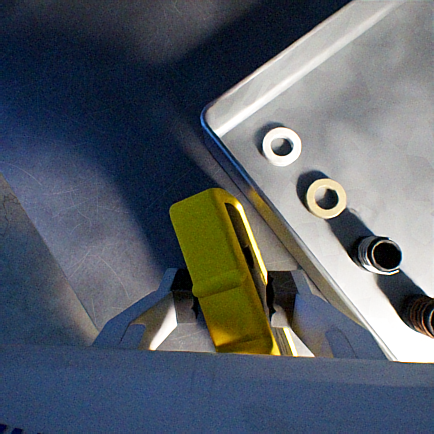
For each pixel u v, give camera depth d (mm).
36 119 166
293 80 158
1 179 1059
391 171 148
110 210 155
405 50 159
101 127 163
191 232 85
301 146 152
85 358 52
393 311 136
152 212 154
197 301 96
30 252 1008
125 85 167
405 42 159
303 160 151
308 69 159
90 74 169
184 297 87
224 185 154
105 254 151
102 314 146
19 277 995
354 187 147
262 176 150
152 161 159
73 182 159
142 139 161
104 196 156
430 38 159
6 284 993
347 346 61
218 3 174
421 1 164
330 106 155
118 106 165
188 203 86
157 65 168
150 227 152
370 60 159
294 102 156
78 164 160
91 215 155
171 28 172
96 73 169
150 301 80
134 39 172
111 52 171
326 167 149
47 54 173
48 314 969
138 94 166
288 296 84
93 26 175
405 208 144
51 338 956
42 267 997
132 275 149
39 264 999
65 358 53
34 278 992
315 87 157
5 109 168
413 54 158
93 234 153
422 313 123
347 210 145
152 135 161
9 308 978
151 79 167
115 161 160
